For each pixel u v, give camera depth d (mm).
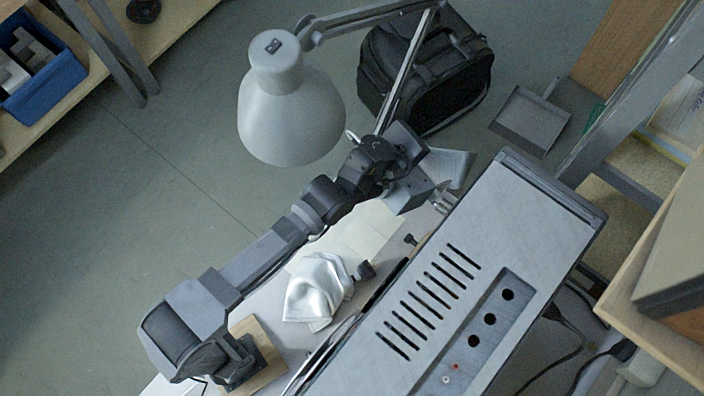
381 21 789
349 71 2272
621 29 1877
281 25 2366
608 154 794
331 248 1175
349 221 1195
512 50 2289
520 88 2167
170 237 2034
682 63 590
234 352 939
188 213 2066
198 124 2202
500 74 2248
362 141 798
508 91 2219
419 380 661
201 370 816
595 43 2004
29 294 1970
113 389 1845
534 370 1074
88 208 2085
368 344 653
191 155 2153
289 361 1094
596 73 2115
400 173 881
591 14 2346
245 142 734
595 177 1196
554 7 2363
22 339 1912
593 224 699
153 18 2158
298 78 636
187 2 2251
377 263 1144
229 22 2380
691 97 798
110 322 1927
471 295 671
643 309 511
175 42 2350
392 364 644
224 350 890
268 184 2100
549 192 716
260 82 634
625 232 1149
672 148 794
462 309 665
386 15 799
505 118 2170
